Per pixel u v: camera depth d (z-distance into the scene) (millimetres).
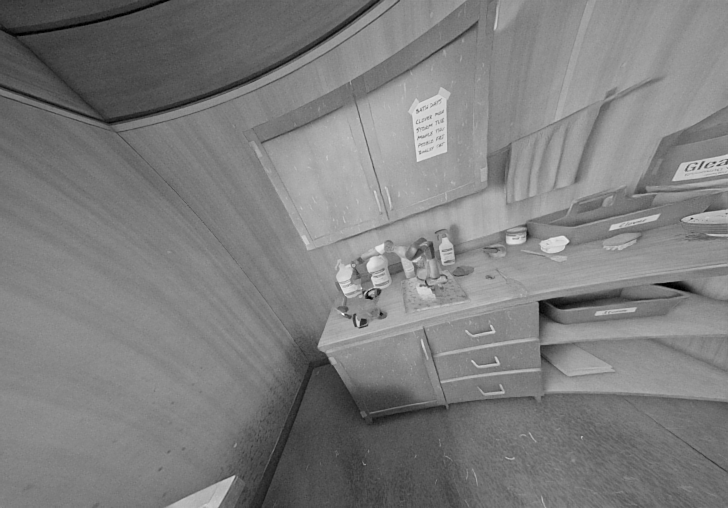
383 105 748
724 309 958
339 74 955
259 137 793
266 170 842
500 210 1224
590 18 929
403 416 1251
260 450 1230
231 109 1022
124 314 871
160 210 1093
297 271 1427
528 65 961
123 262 915
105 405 799
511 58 949
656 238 907
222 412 1077
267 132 785
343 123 771
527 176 1045
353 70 949
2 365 703
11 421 698
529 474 956
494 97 995
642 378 1084
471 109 757
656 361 1137
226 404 1100
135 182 1059
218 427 1053
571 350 1217
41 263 785
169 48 969
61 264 809
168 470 899
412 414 1243
